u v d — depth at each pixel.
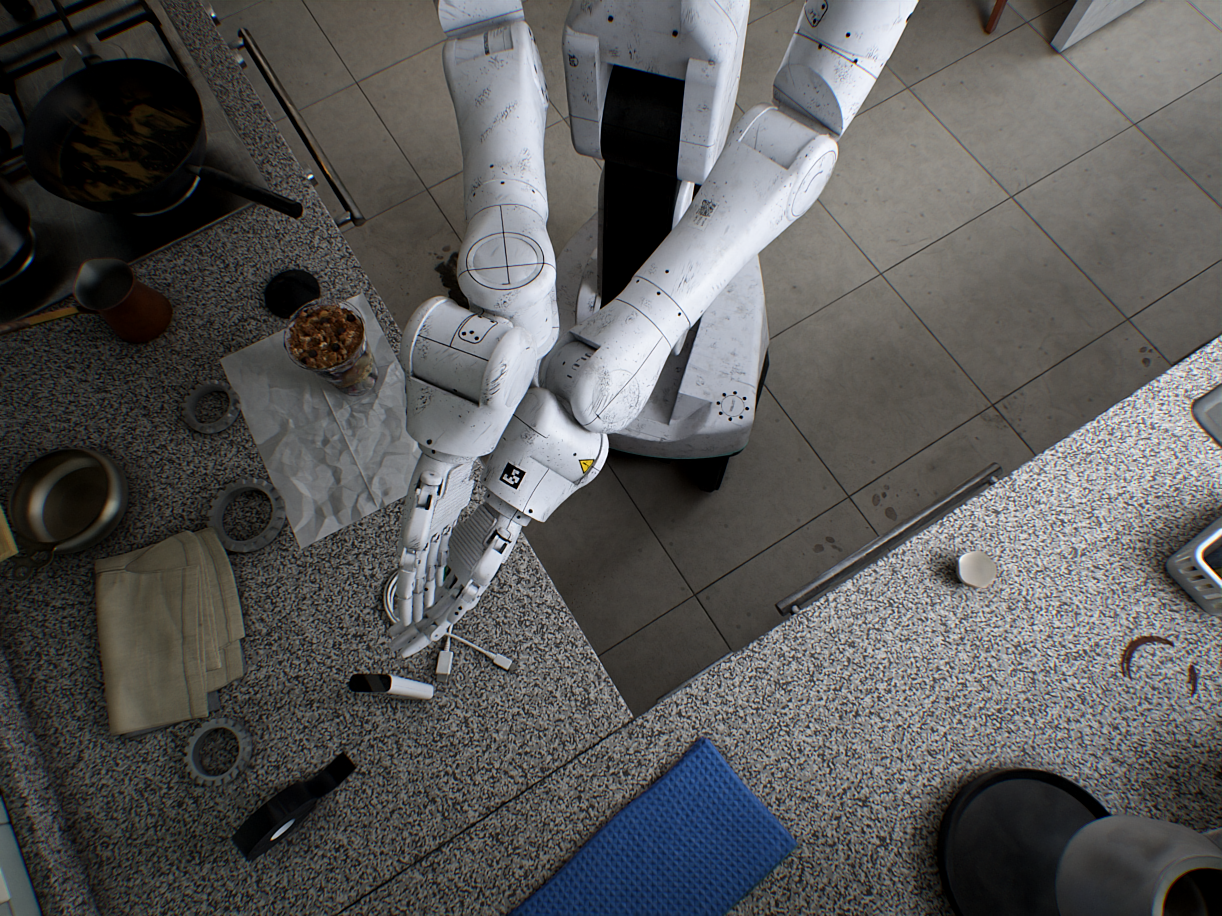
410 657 0.920
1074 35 2.259
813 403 1.981
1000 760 0.872
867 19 0.689
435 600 0.807
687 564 1.859
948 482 1.908
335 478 0.991
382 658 0.921
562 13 2.400
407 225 2.172
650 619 1.820
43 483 0.988
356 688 0.739
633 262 1.265
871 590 0.934
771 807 0.862
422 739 0.891
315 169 2.237
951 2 2.381
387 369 1.038
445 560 0.781
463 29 0.819
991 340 2.026
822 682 0.902
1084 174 2.178
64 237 1.106
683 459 1.708
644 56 0.902
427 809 0.868
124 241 1.101
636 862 0.843
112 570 0.935
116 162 1.084
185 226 1.107
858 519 1.884
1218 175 2.168
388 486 0.987
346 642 0.927
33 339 1.063
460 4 0.789
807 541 1.870
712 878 0.836
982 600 0.927
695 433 1.571
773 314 2.062
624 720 0.893
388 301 2.098
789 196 0.772
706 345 1.616
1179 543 0.944
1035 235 2.120
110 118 1.108
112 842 0.865
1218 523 0.927
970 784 0.854
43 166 1.058
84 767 0.890
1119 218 2.131
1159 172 2.175
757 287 1.657
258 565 0.959
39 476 0.984
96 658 0.928
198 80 1.189
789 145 0.764
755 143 0.776
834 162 0.801
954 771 0.869
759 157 0.769
